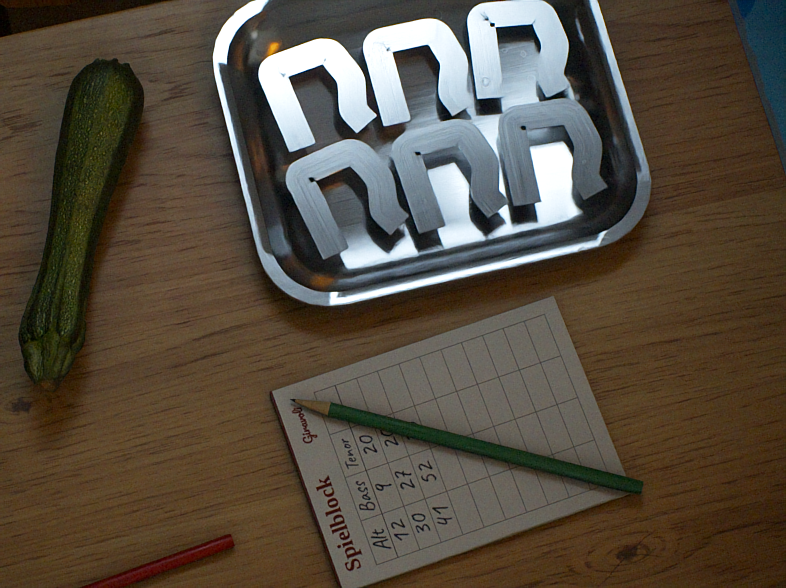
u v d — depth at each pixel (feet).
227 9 3.472
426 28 3.416
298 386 3.255
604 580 3.173
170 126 3.410
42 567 3.191
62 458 3.243
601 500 3.194
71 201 3.269
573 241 3.278
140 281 3.329
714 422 3.246
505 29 3.451
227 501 3.219
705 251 3.332
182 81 3.434
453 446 3.207
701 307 3.304
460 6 3.462
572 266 3.327
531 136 3.392
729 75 3.425
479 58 3.398
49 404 3.269
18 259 3.343
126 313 3.313
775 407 3.252
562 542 3.192
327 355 3.288
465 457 3.217
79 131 3.284
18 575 3.188
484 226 3.346
